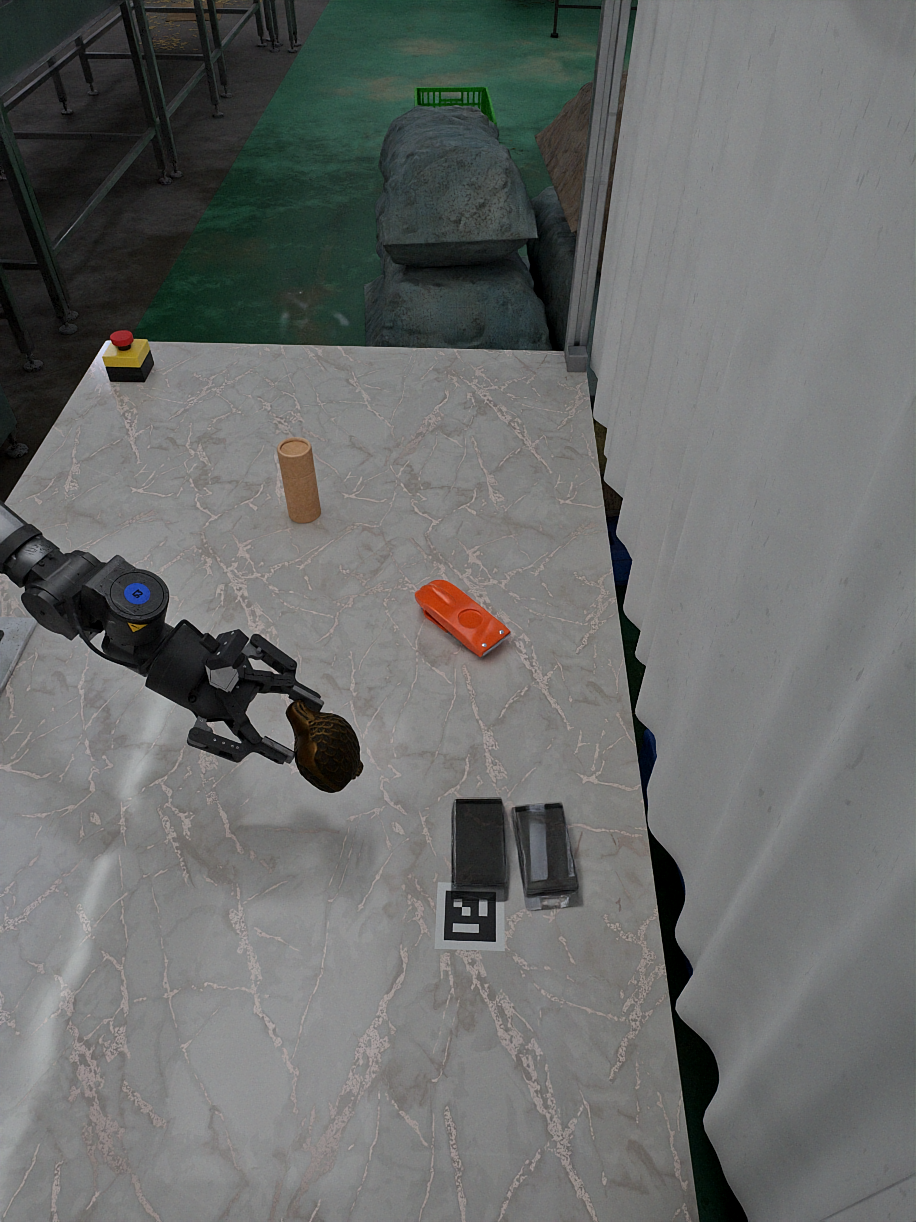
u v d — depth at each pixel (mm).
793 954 625
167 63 6106
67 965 867
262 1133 766
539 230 2251
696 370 907
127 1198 732
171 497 1383
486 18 7078
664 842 957
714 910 787
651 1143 763
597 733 1069
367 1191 737
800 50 623
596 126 1373
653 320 1174
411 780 1020
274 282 3780
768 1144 642
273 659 914
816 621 538
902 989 439
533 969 868
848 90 549
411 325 1969
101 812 987
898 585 468
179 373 1642
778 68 650
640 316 1200
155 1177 742
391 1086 793
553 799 1004
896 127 464
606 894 924
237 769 1029
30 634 1171
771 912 636
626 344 1306
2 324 3504
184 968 866
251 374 1641
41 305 3618
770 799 645
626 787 1016
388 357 1688
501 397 1593
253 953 877
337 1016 835
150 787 1011
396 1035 824
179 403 1571
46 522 1338
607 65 1318
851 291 513
